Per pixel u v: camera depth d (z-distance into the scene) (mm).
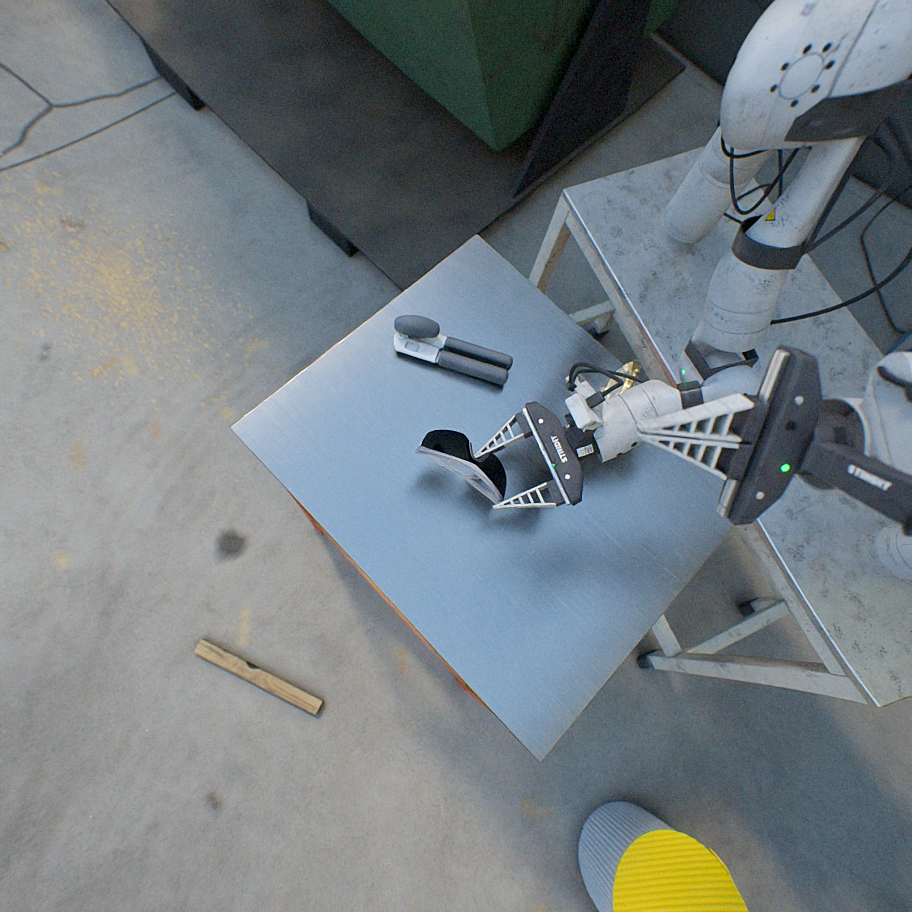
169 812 1331
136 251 1784
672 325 979
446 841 1360
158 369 1668
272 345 1725
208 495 1566
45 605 1443
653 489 835
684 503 832
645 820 1268
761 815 1445
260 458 796
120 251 1779
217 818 1334
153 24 1926
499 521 799
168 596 1475
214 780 1356
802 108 450
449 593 761
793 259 540
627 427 678
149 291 1745
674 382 951
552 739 717
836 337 1002
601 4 1438
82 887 1293
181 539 1522
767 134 471
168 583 1485
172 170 1892
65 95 1934
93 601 1455
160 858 1308
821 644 857
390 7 1448
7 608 1436
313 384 838
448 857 1350
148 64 2013
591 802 1414
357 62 1977
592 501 821
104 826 1319
